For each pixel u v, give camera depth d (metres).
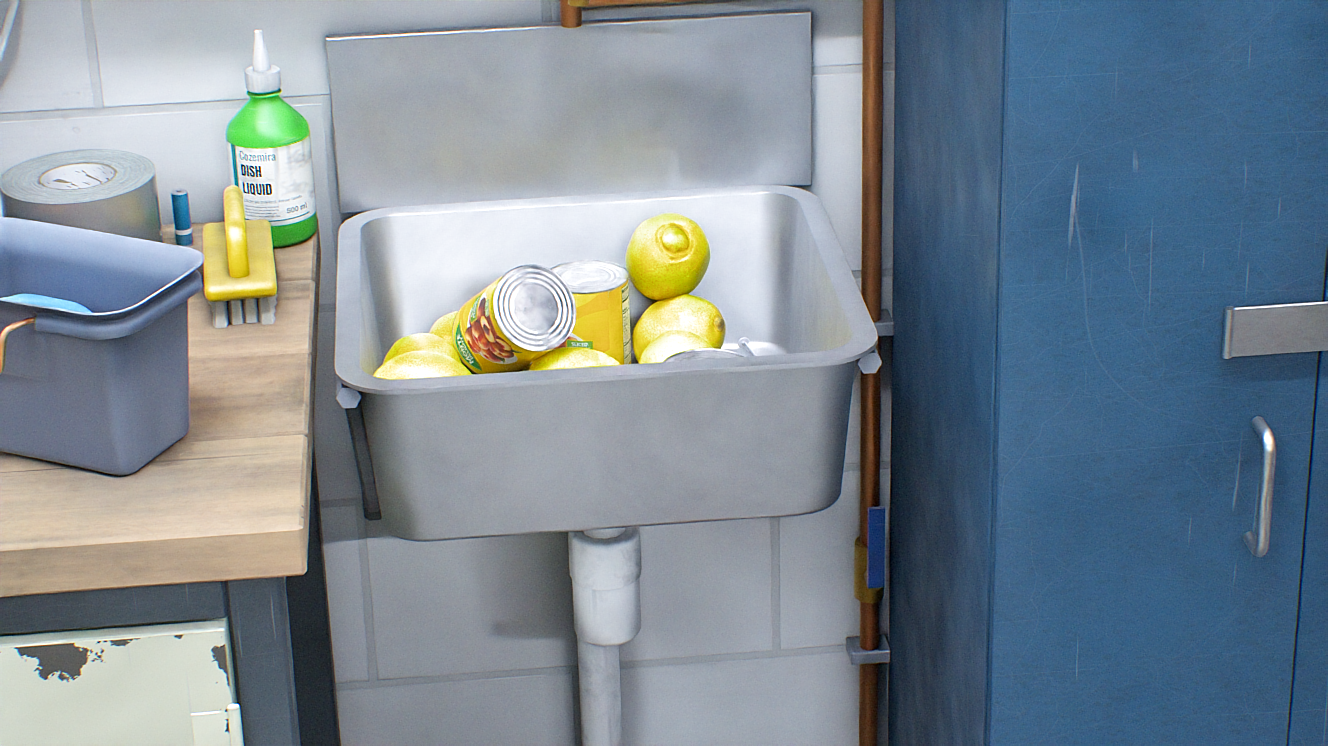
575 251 2.414
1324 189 1.993
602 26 2.356
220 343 2.137
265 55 2.278
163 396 1.938
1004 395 2.035
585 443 2.107
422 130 2.377
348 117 2.365
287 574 1.863
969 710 2.233
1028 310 2.008
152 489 1.905
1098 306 2.014
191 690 1.900
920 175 2.299
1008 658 2.131
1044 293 2.004
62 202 2.199
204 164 2.384
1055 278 2.000
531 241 2.407
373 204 2.401
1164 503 2.089
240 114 2.293
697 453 2.122
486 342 2.275
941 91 2.180
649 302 2.438
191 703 1.905
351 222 2.371
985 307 2.059
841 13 2.389
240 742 1.913
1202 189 1.983
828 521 2.597
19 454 1.955
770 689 2.667
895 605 2.580
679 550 2.593
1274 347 2.034
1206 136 1.966
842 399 2.123
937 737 2.394
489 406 2.082
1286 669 2.162
